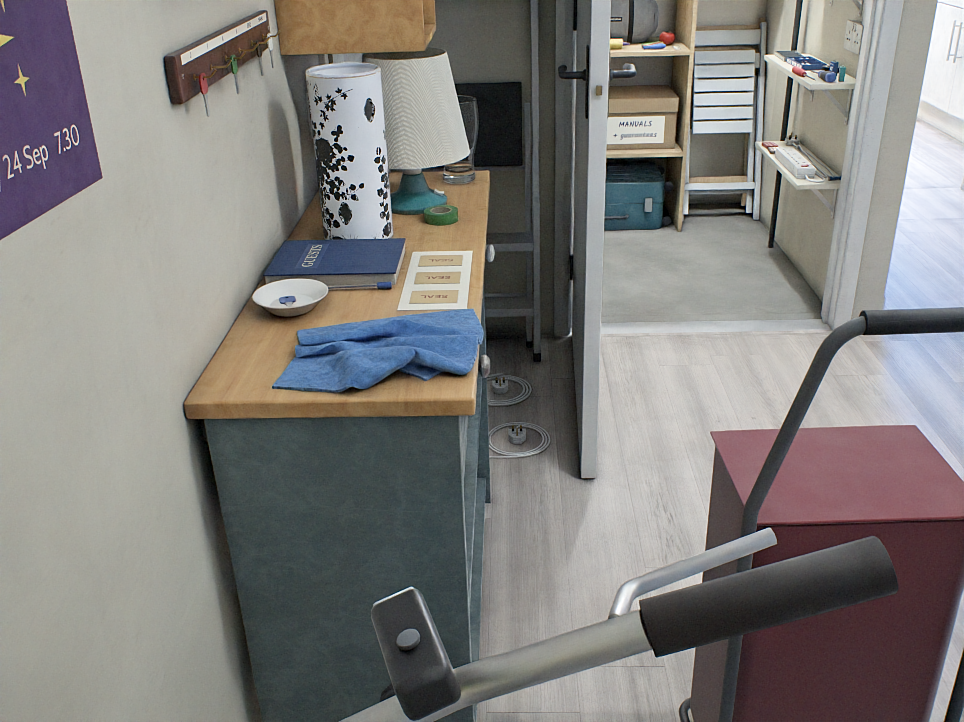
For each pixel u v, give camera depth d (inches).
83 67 33.88
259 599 49.14
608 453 99.48
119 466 36.42
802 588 18.72
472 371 45.20
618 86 164.25
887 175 115.41
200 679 45.26
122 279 36.97
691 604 19.08
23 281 29.51
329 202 60.54
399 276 56.72
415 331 48.28
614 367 117.26
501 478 95.83
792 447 51.56
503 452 99.99
